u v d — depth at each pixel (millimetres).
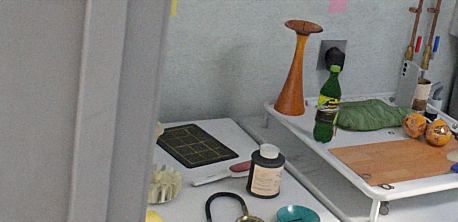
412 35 2704
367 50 2652
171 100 2259
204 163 1920
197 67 2271
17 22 575
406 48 2762
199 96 2311
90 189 649
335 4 2496
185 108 2297
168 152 1945
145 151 680
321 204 1825
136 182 686
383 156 1986
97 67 614
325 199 1860
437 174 1936
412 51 2715
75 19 600
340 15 2526
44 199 639
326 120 1969
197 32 2230
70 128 630
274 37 2399
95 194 653
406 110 2266
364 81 2696
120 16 610
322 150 1940
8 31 573
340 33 2553
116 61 621
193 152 1971
